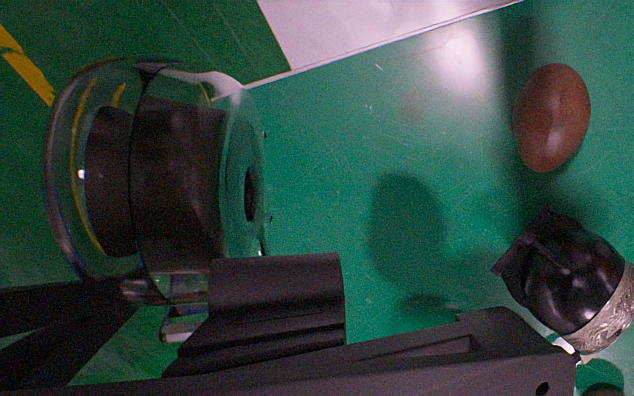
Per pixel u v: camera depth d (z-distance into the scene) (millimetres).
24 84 713
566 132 194
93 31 705
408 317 277
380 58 207
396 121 221
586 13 221
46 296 65
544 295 204
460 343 53
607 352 337
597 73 236
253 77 788
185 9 721
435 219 251
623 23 227
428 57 212
